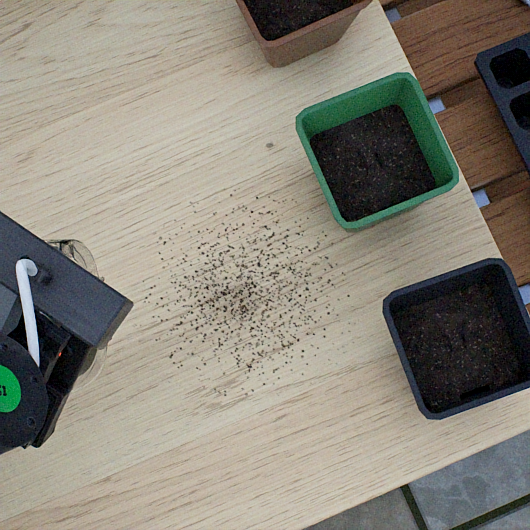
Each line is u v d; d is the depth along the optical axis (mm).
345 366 960
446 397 899
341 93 1001
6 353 630
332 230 980
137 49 1009
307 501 942
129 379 960
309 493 943
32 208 986
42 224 984
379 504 1827
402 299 885
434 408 897
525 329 872
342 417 953
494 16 1117
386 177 929
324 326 966
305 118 902
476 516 1824
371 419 953
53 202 987
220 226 982
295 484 944
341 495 942
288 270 975
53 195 988
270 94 1001
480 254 975
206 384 959
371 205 925
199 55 1008
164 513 941
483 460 1836
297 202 985
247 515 940
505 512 1827
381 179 929
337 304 969
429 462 946
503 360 903
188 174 990
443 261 975
